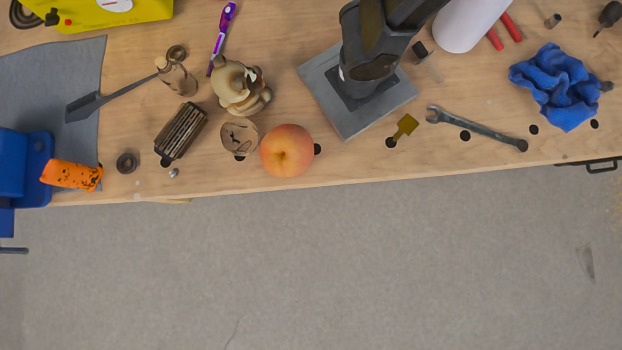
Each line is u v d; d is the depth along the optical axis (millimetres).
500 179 1382
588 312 1254
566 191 1367
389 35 332
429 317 1269
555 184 1374
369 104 520
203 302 1289
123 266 1319
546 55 522
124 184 514
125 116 538
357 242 1335
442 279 1300
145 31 571
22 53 567
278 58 557
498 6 419
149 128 533
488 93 540
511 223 1342
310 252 1328
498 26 567
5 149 463
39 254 1327
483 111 534
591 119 529
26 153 508
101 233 1348
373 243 1333
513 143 515
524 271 1300
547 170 1388
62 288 1297
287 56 557
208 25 572
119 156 523
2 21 586
